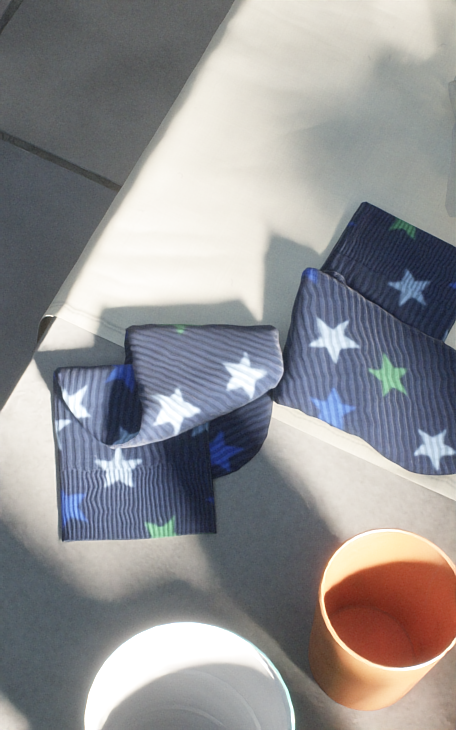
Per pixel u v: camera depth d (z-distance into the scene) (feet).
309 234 3.451
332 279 3.320
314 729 2.992
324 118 3.585
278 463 3.217
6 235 6.910
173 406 3.142
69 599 3.054
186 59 7.401
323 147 3.551
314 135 3.562
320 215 3.474
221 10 7.542
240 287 3.378
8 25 7.386
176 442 3.182
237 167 3.506
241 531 3.147
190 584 3.090
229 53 3.631
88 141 7.156
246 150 3.528
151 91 7.305
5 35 7.361
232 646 2.658
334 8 3.721
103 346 3.291
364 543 2.889
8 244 6.892
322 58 3.656
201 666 2.742
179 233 3.420
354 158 3.546
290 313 3.363
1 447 3.174
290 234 3.446
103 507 3.124
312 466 3.221
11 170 7.053
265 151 3.531
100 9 7.476
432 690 3.047
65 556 3.090
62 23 7.421
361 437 3.207
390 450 3.219
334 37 3.685
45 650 3.007
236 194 3.476
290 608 3.089
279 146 3.541
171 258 3.392
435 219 3.499
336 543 3.156
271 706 2.662
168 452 3.173
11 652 2.999
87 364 3.270
